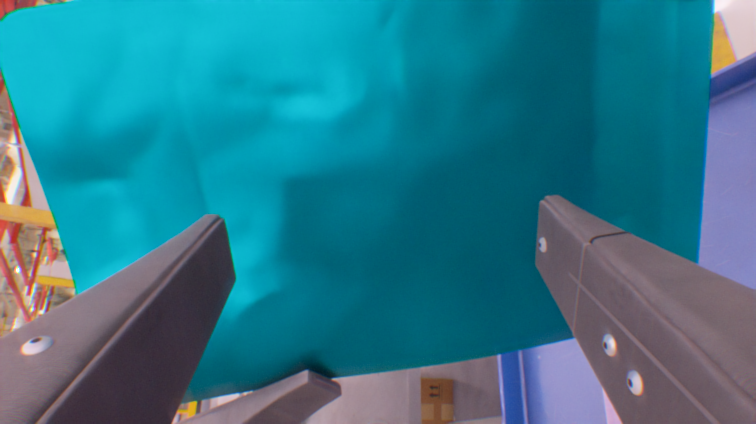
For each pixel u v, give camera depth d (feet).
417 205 0.490
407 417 3.843
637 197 0.504
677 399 0.195
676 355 0.195
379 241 0.501
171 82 0.449
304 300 0.512
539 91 0.469
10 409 0.169
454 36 0.446
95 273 0.487
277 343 0.519
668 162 0.485
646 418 0.221
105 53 0.436
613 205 0.510
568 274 0.313
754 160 1.219
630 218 0.512
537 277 0.525
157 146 0.466
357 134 0.470
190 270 0.303
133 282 0.264
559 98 0.474
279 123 0.468
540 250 0.369
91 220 0.476
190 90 0.453
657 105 0.472
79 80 0.437
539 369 1.659
